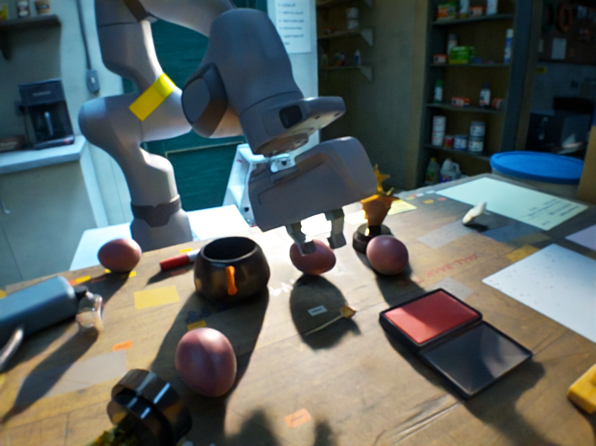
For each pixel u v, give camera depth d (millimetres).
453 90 2995
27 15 1629
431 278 529
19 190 1539
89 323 435
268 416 330
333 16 3955
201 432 316
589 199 783
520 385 337
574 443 269
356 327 439
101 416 332
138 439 274
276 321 458
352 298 495
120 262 562
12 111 1859
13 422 320
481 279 518
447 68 2991
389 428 309
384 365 380
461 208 775
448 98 3064
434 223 710
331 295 504
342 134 4352
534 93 3773
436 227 692
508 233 651
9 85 1806
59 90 1647
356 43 3715
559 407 306
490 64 2430
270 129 401
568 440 273
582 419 289
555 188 901
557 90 3959
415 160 3345
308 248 467
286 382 367
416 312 437
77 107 2007
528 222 687
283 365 388
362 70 3537
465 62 2648
